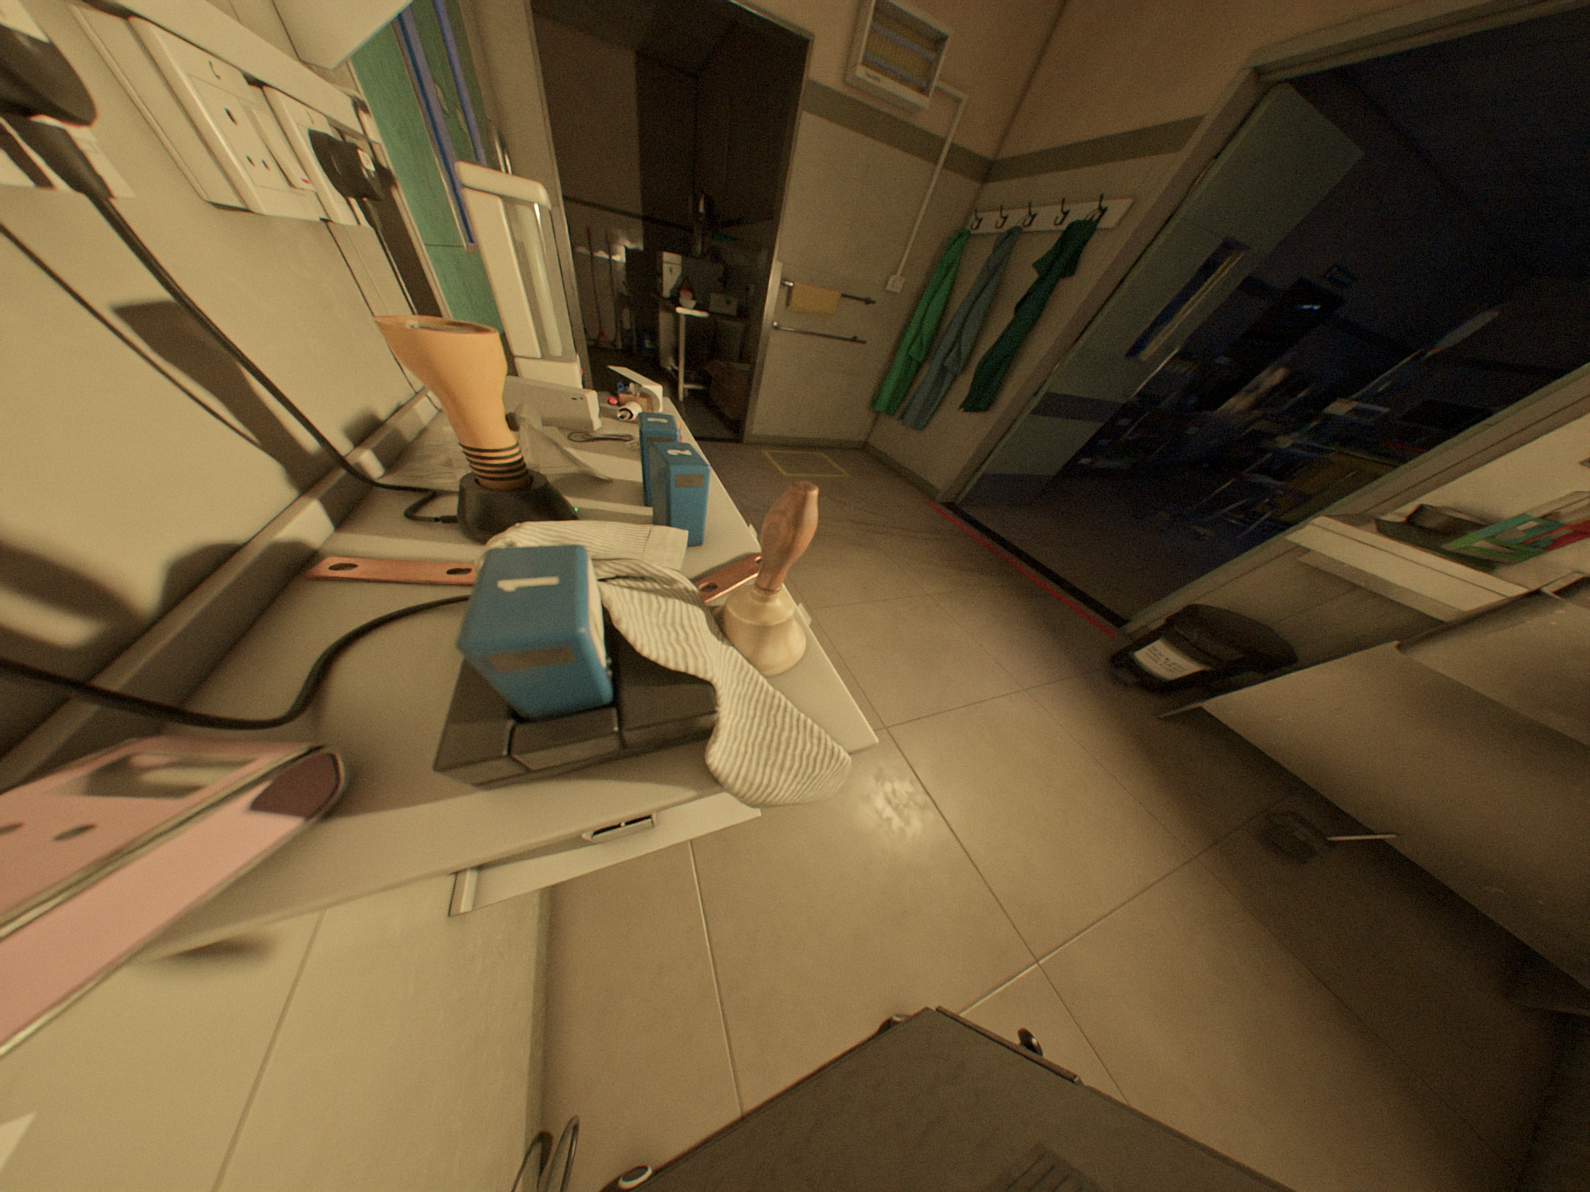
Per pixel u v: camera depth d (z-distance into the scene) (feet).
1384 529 2.908
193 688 0.610
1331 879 3.267
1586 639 2.206
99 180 0.479
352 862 0.484
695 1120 1.818
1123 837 3.256
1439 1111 2.260
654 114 12.263
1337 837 3.330
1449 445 3.548
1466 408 14.266
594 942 2.232
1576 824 2.470
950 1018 1.905
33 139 0.440
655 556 0.798
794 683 0.825
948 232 7.247
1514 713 2.600
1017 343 6.294
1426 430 15.439
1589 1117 2.233
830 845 2.837
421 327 0.748
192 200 0.769
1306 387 14.289
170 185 0.731
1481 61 6.273
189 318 0.729
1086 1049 2.220
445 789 0.564
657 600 0.674
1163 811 3.512
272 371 0.898
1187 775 3.876
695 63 11.201
